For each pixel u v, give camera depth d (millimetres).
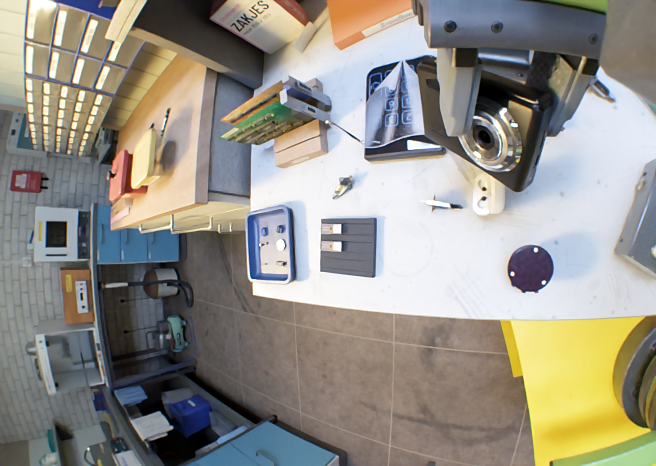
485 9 63
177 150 504
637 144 168
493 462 778
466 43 76
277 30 447
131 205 707
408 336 1072
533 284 217
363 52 382
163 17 330
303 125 423
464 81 96
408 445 1020
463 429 884
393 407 1085
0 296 1207
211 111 473
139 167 491
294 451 1156
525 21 62
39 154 1491
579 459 151
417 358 1041
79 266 1855
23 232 1437
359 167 384
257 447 1174
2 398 999
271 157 498
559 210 230
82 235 1576
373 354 1165
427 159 324
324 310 1339
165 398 1810
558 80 87
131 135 799
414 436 1009
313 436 1359
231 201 536
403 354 1080
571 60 76
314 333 1374
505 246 266
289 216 448
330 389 1300
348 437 1217
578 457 155
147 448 1032
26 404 1175
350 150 394
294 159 434
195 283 2166
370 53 374
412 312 330
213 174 481
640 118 162
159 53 574
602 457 131
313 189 434
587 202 210
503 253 267
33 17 204
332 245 389
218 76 488
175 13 347
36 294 1492
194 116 466
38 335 1196
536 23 61
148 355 2306
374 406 1143
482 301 279
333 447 1255
